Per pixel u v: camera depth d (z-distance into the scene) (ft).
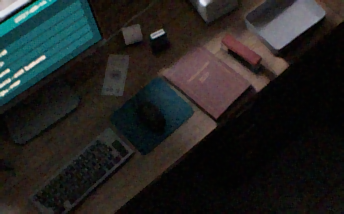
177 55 6.564
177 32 6.688
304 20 6.556
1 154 6.297
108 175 6.032
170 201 8.436
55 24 5.698
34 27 5.559
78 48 6.150
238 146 7.053
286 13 6.619
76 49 6.142
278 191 8.325
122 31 6.560
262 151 7.756
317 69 7.088
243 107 6.278
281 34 6.514
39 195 6.017
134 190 5.968
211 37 6.612
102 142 6.184
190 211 8.344
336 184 8.275
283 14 6.617
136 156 6.119
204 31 6.654
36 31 5.611
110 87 6.483
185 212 8.346
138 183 5.995
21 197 6.070
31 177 6.150
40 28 5.615
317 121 8.695
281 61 6.391
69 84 6.561
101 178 6.020
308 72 6.552
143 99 6.373
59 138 6.300
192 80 6.331
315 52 6.688
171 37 6.669
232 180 7.858
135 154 6.129
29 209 6.007
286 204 8.236
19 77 5.920
